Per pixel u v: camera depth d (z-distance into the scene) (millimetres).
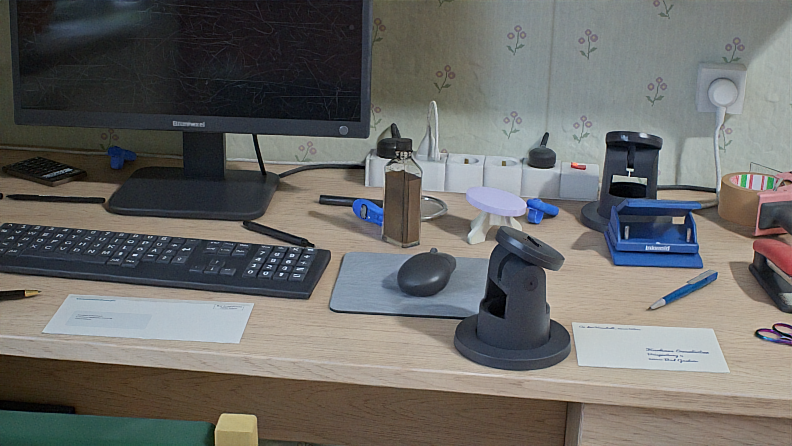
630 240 1746
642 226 1798
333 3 1809
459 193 1990
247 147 2122
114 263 1650
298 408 2081
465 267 1702
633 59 2001
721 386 1413
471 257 1746
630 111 2027
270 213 1884
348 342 1492
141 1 1827
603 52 2003
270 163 2098
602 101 2027
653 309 1601
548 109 2042
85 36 1845
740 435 1434
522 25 2004
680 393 1405
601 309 1597
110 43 1845
